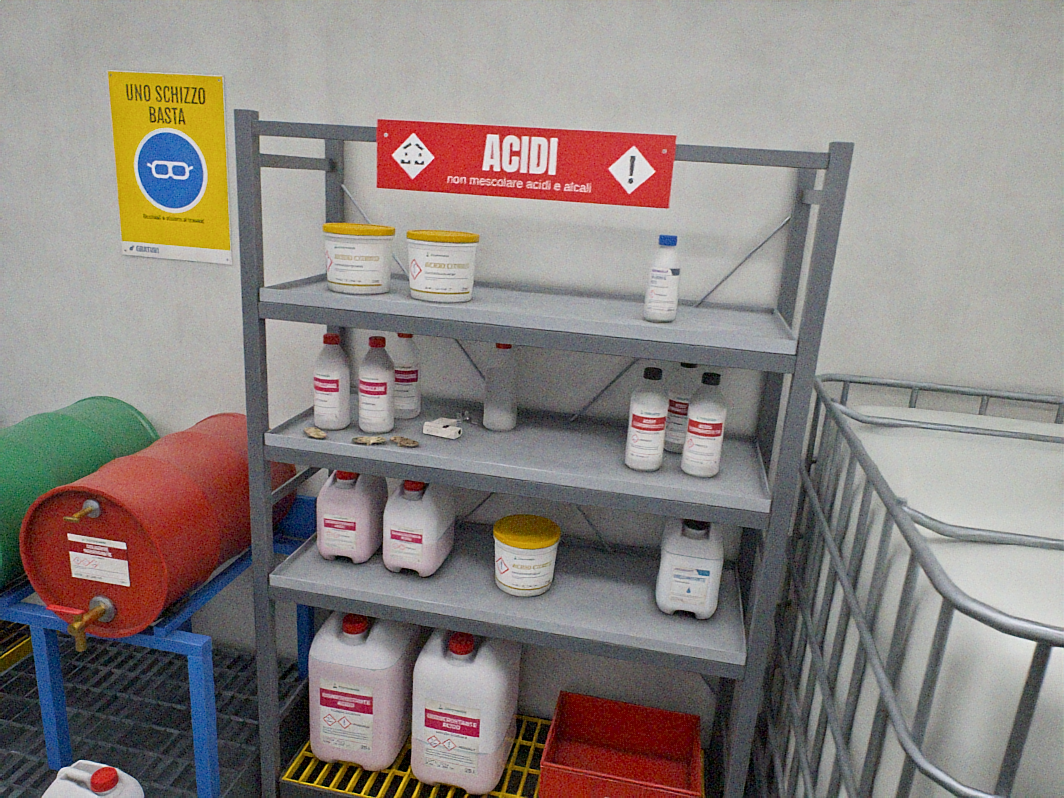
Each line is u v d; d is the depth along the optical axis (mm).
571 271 2034
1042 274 1817
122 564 1761
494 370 1943
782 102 1831
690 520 1819
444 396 2199
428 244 1739
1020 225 1800
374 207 2094
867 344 1936
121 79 2138
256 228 1683
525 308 1790
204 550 1863
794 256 1869
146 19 2083
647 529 2183
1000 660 909
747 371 2012
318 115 2059
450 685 1973
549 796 1996
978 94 1748
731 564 2140
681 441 1898
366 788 2074
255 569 1912
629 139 1474
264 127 1615
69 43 2144
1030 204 1784
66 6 2117
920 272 1868
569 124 1939
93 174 2234
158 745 2380
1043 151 1752
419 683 1997
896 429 1628
